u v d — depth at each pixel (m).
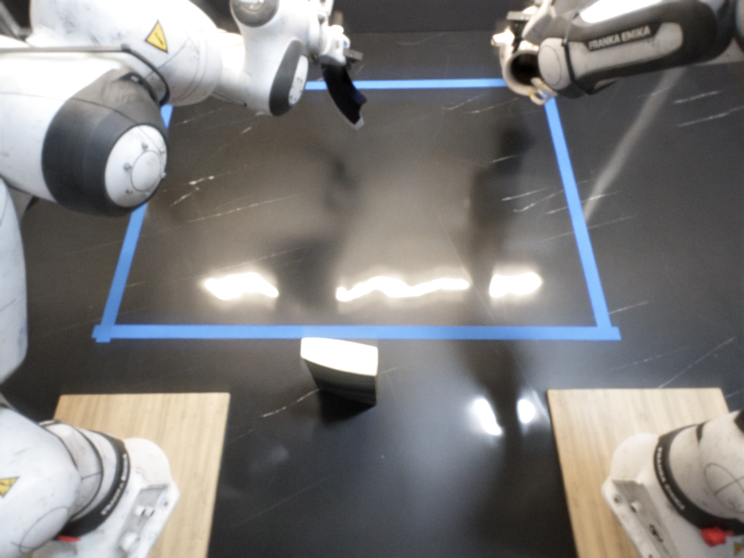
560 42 0.559
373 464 0.772
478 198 1.028
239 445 0.790
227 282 0.938
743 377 0.831
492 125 1.131
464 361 0.853
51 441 0.466
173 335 0.886
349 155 1.093
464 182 1.049
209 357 0.864
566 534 0.721
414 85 1.201
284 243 0.980
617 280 0.926
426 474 0.764
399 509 0.740
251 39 0.647
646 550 0.692
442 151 1.094
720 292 0.910
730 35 0.401
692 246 0.960
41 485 0.418
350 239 0.982
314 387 0.834
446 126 1.132
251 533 0.728
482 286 0.925
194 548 0.710
